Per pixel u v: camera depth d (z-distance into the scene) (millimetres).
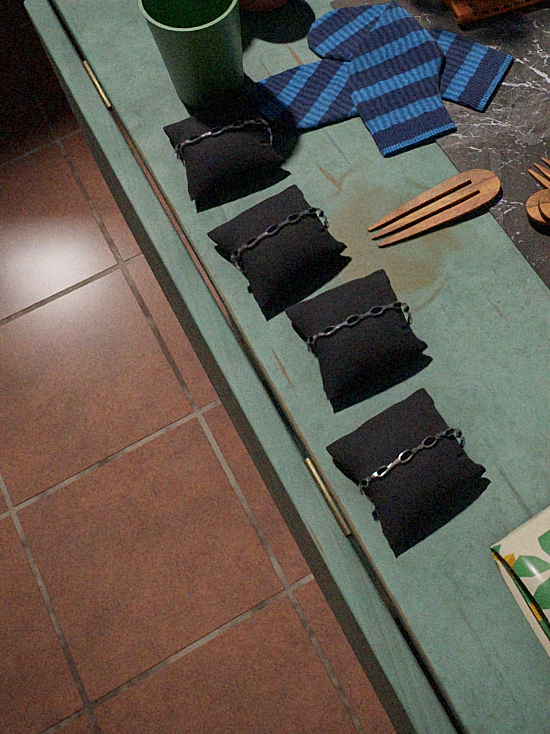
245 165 714
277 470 643
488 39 795
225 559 1309
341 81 773
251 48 798
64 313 1503
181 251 729
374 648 586
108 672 1241
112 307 1507
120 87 780
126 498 1354
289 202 684
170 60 713
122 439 1398
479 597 576
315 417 635
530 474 613
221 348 688
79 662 1247
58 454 1388
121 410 1420
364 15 806
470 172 721
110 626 1269
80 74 819
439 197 720
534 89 768
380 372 637
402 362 642
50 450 1392
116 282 1529
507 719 543
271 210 678
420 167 734
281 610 1274
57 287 1526
